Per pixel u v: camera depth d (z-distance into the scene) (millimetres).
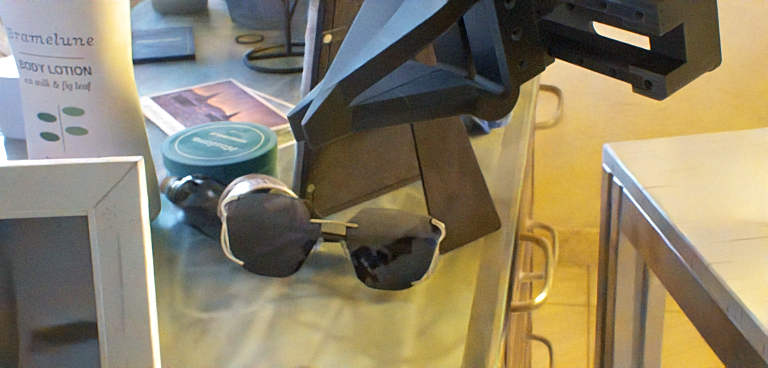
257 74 1141
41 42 754
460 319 699
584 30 401
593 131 2194
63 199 564
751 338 609
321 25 707
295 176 790
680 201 732
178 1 1312
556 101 2180
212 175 827
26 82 779
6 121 979
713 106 2134
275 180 761
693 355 2004
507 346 1016
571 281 2251
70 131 778
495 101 382
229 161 828
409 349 670
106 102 768
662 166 783
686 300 700
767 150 801
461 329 688
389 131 809
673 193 743
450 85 377
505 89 384
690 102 2137
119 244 569
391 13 370
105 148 780
